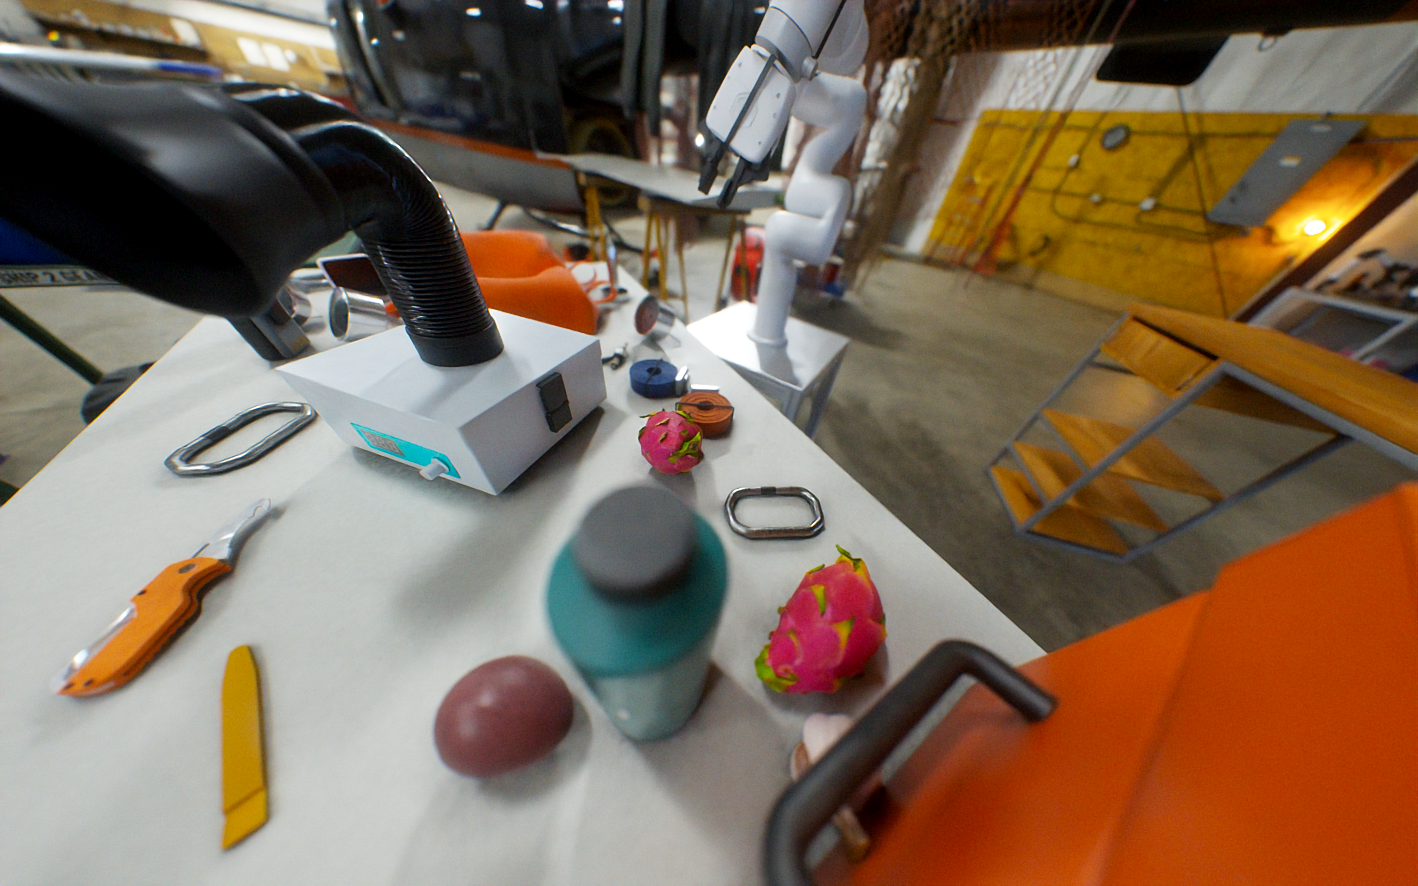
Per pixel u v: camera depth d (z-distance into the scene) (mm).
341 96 5764
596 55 2258
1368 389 839
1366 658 80
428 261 288
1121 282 5326
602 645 110
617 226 5697
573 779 209
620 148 2971
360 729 214
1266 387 896
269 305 185
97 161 167
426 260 287
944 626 312
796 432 507
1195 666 117
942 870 118
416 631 257
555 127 2496
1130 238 5130
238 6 7316
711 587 129
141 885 164
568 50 2221
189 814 181
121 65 4453
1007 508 1689
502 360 367
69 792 182
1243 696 95
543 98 2401
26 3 6506
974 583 1379
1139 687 127
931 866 124
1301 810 65
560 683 215
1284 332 4334
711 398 501
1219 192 4418
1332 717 75
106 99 139
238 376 443
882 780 227
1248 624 116
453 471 336
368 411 307
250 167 169
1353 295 3620
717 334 958
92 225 170
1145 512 1471
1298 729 78
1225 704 96
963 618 320
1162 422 1126
